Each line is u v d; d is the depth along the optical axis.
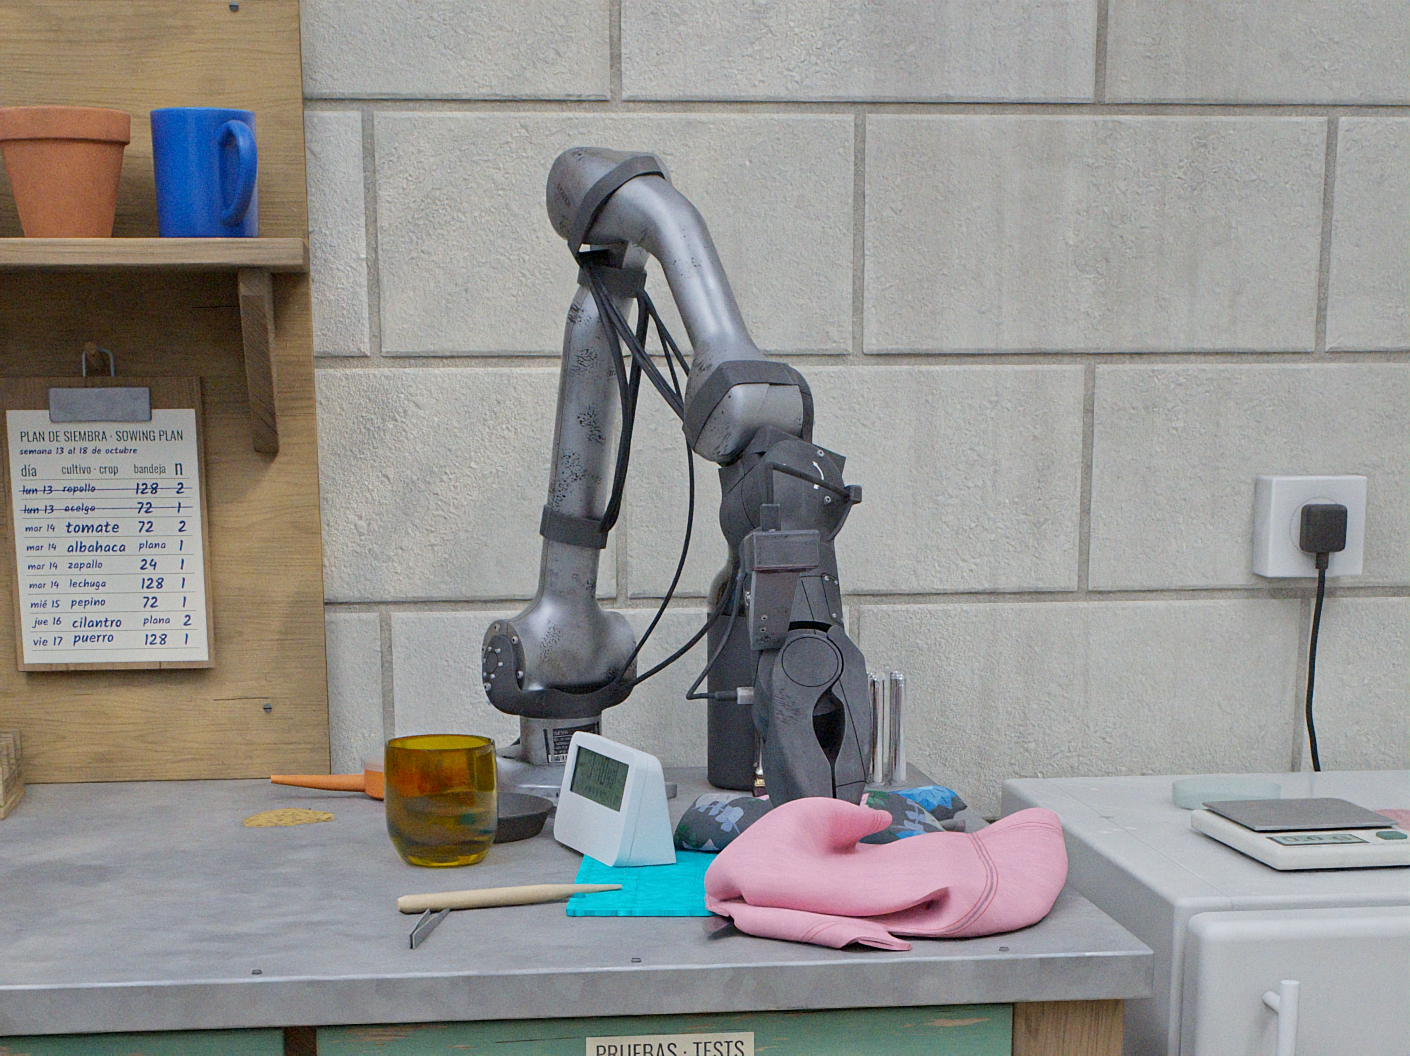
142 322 2.079
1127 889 1.857
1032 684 2.264
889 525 2.214
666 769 2.226
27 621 2.115
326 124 2.077
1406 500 2.260
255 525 2.130
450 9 2.066
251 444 2.113
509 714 2.022
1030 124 2.140
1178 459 2.227
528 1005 1.514
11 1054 1.501
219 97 2.041
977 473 2.211
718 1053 1.550
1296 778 2.228
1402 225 2.198
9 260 1.898
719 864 1.616
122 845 1.894
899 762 2.127
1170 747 2.293
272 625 2.153
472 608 2.196
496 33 2.074
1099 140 2.150
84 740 2.160
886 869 1.593
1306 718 2.267
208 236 1.964
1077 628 2.255
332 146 2.082
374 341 2.130
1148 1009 1.816
